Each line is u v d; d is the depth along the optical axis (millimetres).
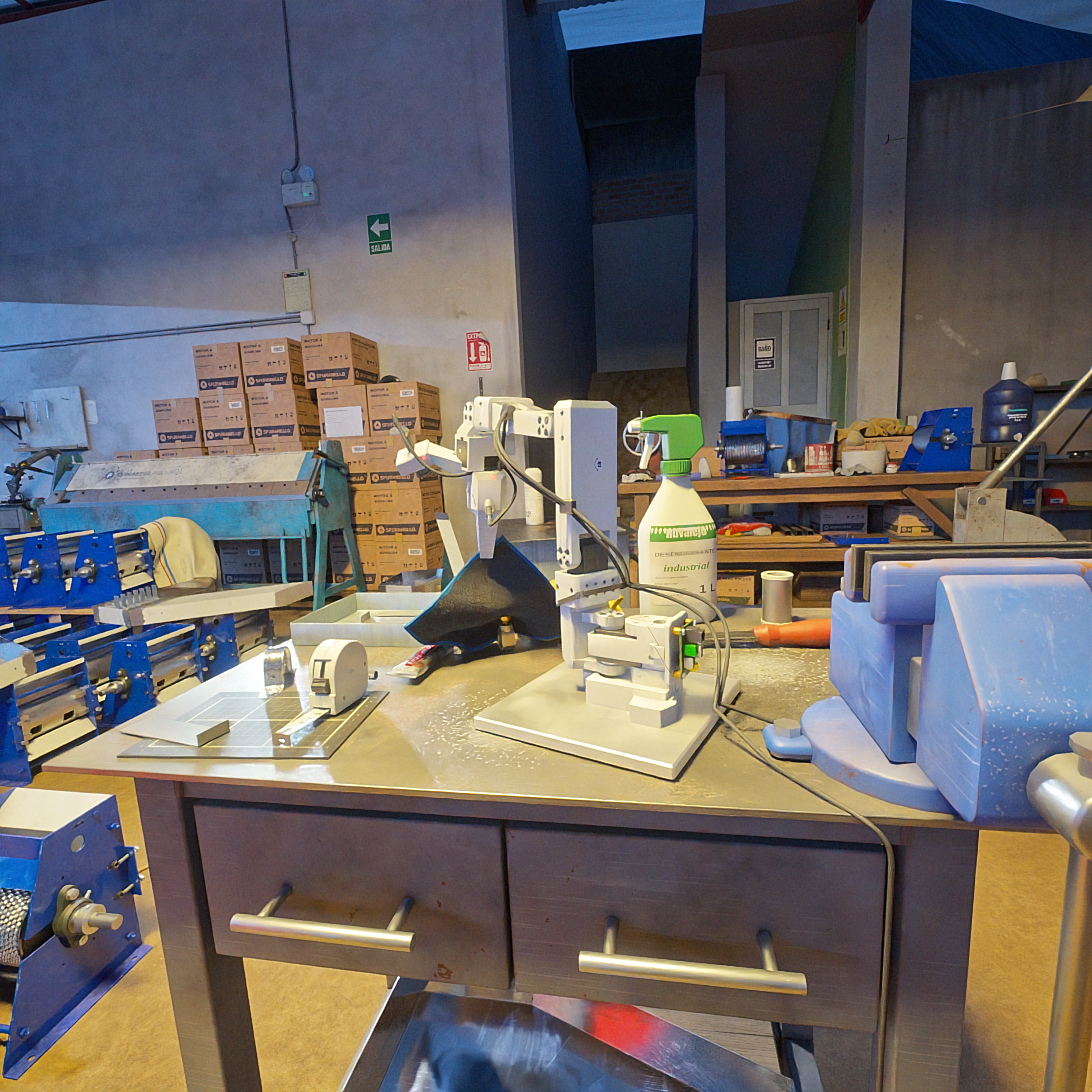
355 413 4311
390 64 4327
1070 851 249
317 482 4621
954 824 351
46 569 2989
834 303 5554
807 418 4082
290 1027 1087
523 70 4794
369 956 491
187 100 4635
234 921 457
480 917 466
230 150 4637
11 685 1958
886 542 3490
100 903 1198
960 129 4776
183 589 3174
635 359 10135
